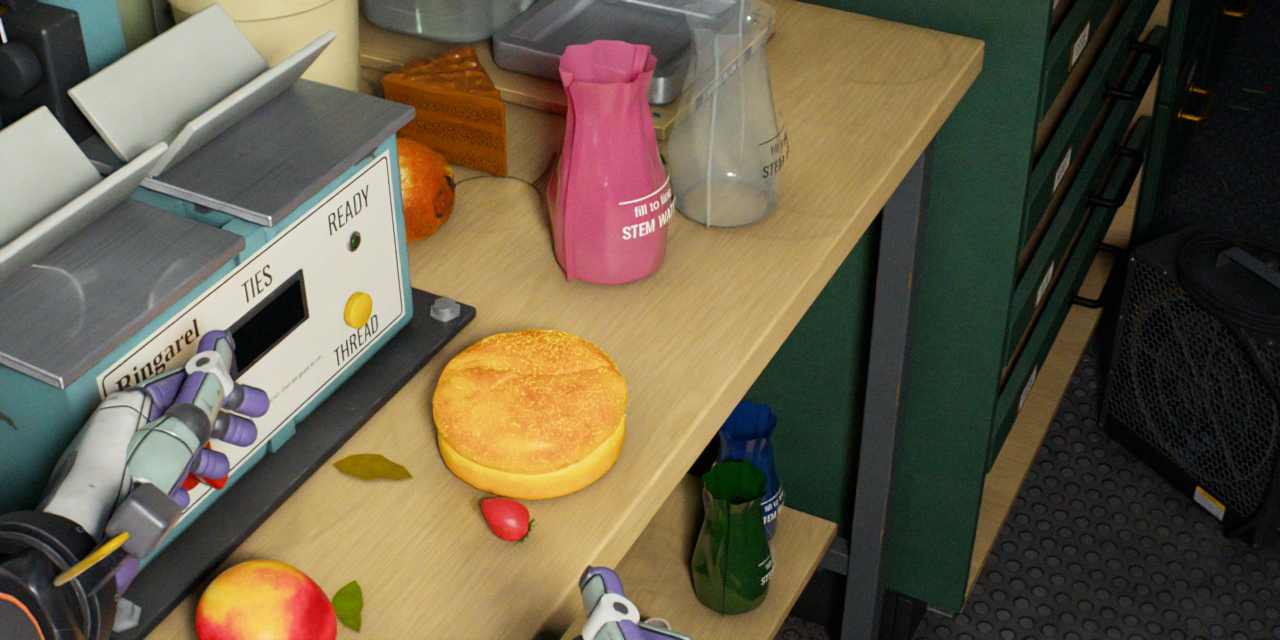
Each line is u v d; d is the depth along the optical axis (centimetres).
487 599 82.4
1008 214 146.2
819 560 166.5
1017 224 146.2
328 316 92.9
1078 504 201.6
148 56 92.8
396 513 88.2
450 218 114.3
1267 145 278.7
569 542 85.9
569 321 103.3
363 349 97.2
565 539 86.1
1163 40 210.5
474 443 87.5
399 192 96.7
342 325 94.5
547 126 125.5
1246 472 195.9
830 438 170.4
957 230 149.9
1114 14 190.2
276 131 92.8
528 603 82.1
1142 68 200.9
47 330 76.4
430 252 110.6
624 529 87.9
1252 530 191.3
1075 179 178.0
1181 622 183.0
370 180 93.4
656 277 107.3
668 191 104.9
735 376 98.3
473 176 119.3
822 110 126.6
